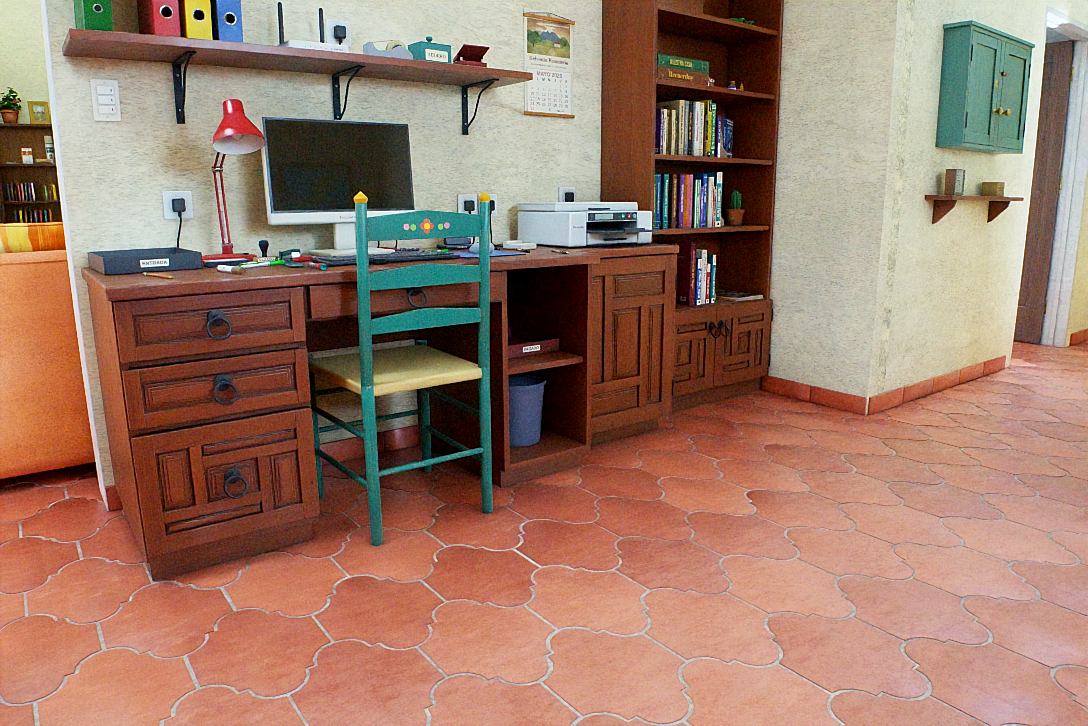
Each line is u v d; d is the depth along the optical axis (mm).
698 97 3272
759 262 3516
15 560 1899
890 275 3134
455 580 1837
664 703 1378
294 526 2016
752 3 3338
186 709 1348
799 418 3170
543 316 2671
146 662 1486
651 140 2897
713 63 3446
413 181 2654
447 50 2441
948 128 3132
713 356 3312
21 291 2253
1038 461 2620
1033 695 1365
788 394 3506
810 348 3387
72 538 2035
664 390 2935
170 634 1588
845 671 1462
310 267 1981
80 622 1624
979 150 3341
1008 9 3427
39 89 5169
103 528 2103
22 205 5230
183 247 2231
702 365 3278
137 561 1912
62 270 2312
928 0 2971
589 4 2978
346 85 2446
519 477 2466
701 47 3382
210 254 2282
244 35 2226
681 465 2624
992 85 3201
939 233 3343
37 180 5260
